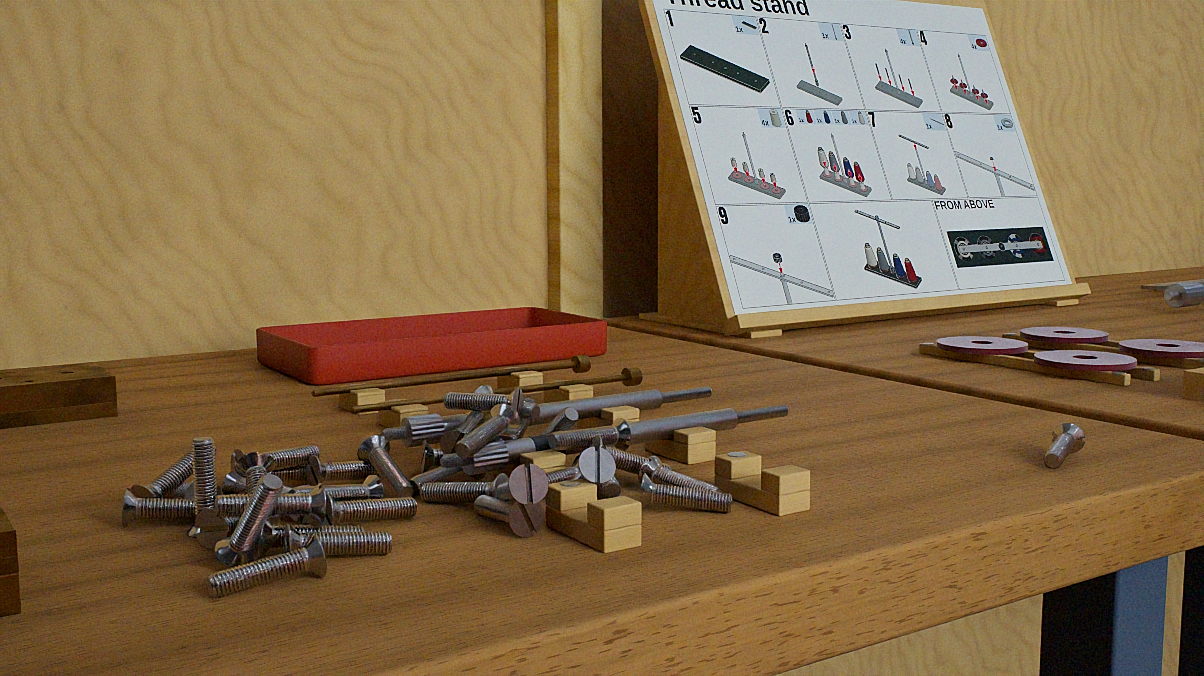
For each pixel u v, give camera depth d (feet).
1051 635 1.917
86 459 1.816
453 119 3.273
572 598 1.220
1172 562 5.507
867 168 3.495
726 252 3.118
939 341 2.749
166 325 2.918
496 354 2.621
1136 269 5.095
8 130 2.683
